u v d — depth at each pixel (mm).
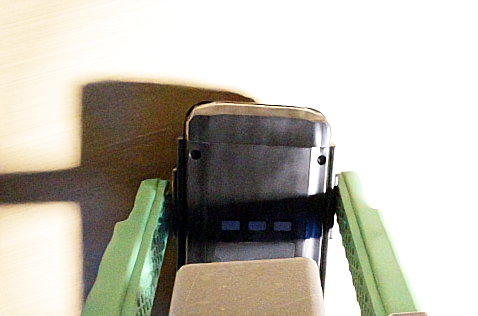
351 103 255
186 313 112
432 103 263
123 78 233
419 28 251
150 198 217
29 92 228
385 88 256
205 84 240
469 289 298
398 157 267
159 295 265
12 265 247
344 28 245
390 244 193
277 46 241
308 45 244
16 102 228
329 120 256
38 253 248
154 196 219
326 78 250
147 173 247
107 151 241
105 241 252
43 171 238
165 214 218
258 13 236
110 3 224
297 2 238
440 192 277
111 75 232
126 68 232
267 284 121
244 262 128
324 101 252
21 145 233
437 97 262
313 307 115
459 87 263
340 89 252
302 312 113
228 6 233
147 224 201
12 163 235
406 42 252
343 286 283
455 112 266
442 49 256
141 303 170
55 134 235
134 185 247
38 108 230
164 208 220
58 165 239
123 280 172
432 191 276
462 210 283
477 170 278
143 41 230
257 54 241
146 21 228
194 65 237
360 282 180
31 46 223
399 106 260
